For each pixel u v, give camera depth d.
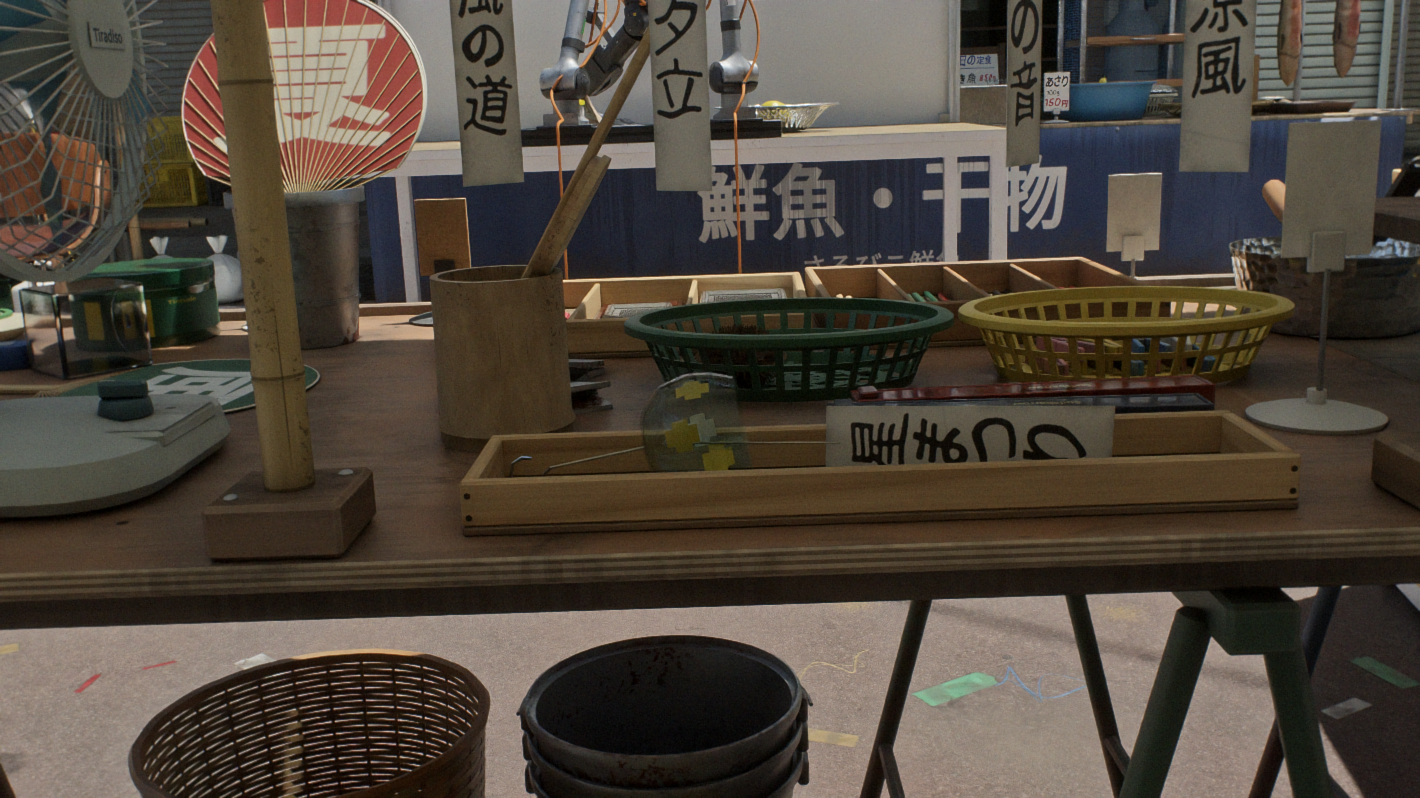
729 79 3.113
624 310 1.330
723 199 4.167
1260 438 0.714
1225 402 0.916
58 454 0.750
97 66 0.761
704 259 4.199
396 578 0.658
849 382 0.953
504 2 0.778
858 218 4.188
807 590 0.722
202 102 1.295
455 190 4.165
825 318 1.178
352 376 1.116
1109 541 0.652
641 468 0.776
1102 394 0.883
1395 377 0.972
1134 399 0.854
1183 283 1.428
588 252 4.218
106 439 0.775
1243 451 0.736
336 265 1.243
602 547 0.666
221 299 6.341
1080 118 4.227
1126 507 0.685
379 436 0.908
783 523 0.687
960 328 1.145
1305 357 1.052
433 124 3.919
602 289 1.403
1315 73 6.698
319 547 0.659
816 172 4.149
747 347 0.929
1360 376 0.979
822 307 1.089
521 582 0.658
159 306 1.278
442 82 3.891
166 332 1.286
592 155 0.842
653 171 4.156
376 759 1.512
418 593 0.723
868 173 4.154
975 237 4.196
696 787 1.205
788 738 1.304
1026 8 0.769
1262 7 6.636
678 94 0.780
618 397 1.000
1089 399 0.858
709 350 1.000
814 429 0.771
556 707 1.387
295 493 0.675
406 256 3.961
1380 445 0.707
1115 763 1.456
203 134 1.288
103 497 0.745
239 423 0.962
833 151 3.135
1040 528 0.670
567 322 1.146
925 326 0.951
